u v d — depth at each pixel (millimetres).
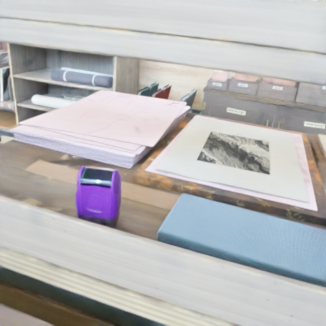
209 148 703
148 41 228
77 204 416
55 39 250
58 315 456
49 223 345
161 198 529
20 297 469
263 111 2035
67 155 649
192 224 368
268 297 292
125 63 2445
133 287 345
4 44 3174
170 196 538
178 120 882
